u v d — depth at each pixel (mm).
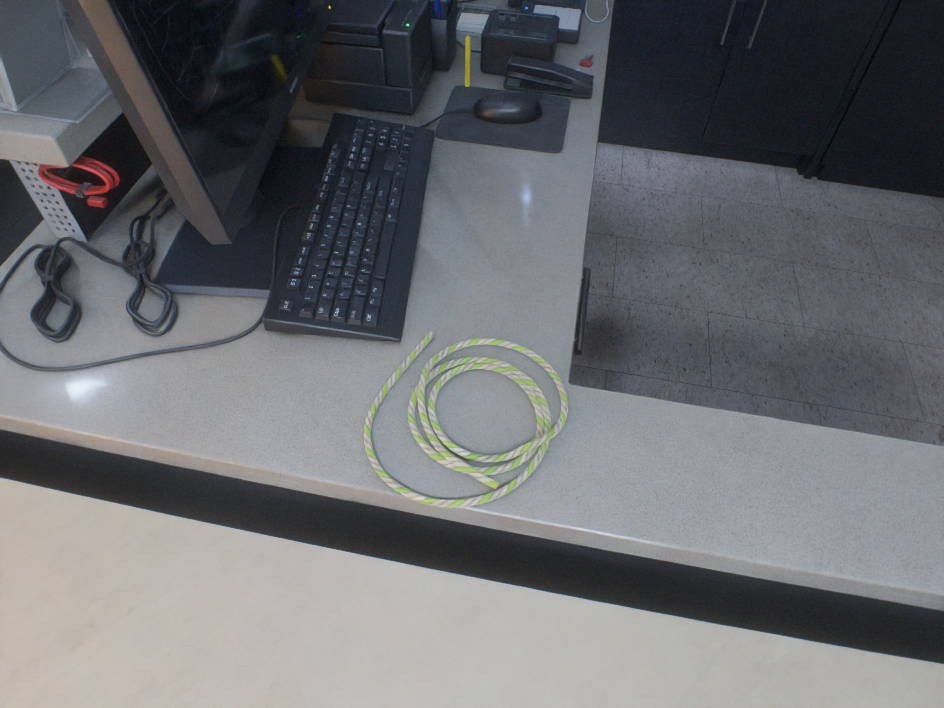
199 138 546
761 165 2561
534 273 853
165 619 565
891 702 530
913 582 598
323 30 872
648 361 1920
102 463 776
